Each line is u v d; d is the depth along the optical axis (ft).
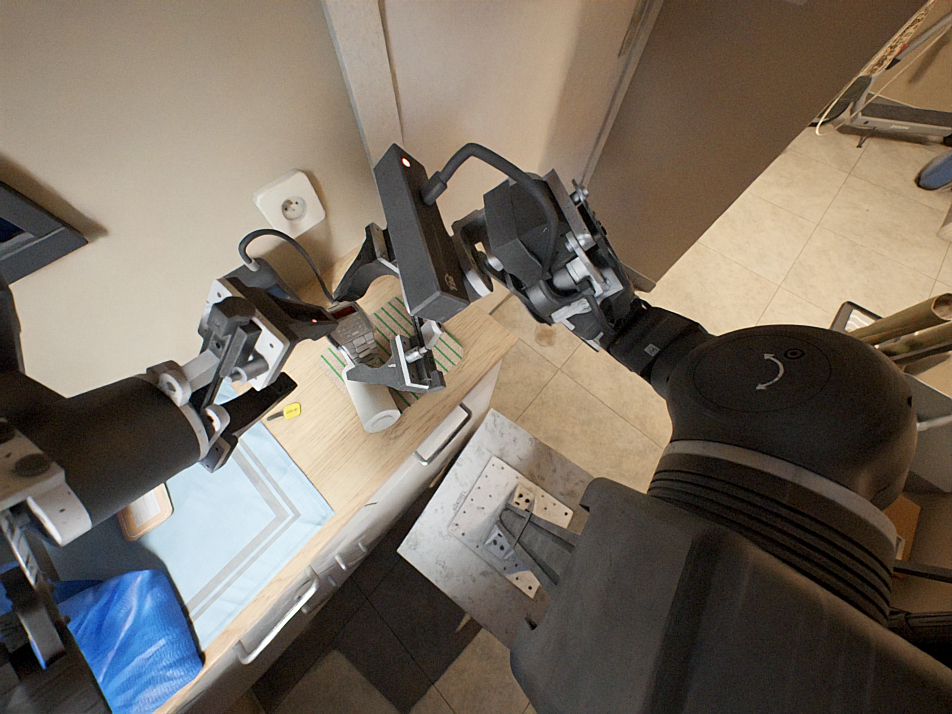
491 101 2.099
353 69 1.311
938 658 2.421
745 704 0.316
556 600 0.645
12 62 0.784
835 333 0.566
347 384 1.458
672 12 3.022
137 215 1.129
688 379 0.673
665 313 0.920
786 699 0.318
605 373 4.786
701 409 0.616
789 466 0.493
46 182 0.935
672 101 3.465
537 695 0.527
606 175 4.525
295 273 1.790
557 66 2.400
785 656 0.331
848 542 0.445
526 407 4.565
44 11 0.774
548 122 2.809
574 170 4.017
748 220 6.095
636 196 4.438
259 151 1.283
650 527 0.500
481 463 2.784
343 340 0.907
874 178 6.577
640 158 4.070
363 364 0.884
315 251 1.798
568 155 3.584
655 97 3.542
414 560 2.484
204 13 0.956
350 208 1.793
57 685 0.381
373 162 1.662
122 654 1.151
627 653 0.397
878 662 0.330
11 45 0.770
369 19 1.243
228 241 1.412
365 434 1.519
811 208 6.226
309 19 1.145
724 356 0.655
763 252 5.768
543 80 2.378
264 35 1.083
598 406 4.574
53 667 0.386
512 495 2.595
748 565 0.364
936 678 0.328
